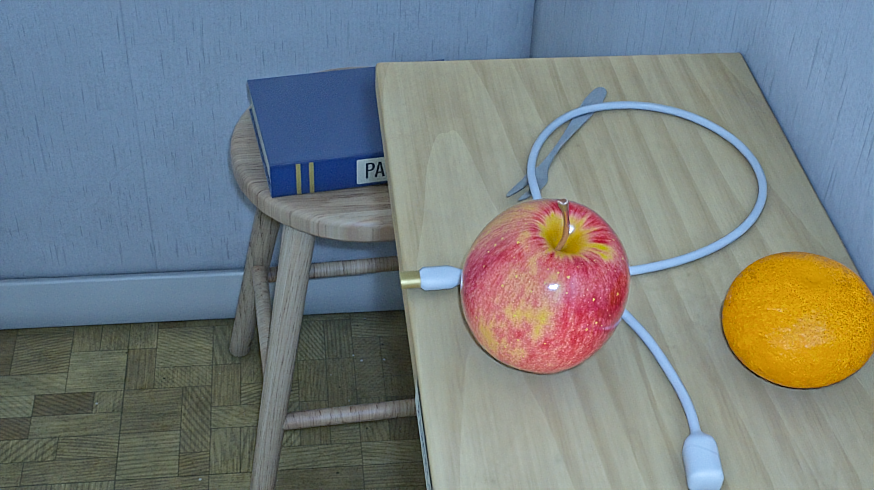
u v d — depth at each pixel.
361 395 1.718
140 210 1.693
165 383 1.721
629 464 0.577
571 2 1.355
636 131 0.774
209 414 1.683
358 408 1.479
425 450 0.585
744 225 0.702
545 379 0.615
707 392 0.613
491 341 0.589
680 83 0.816
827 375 0.587
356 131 1.334
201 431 1.660
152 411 1.683
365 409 1.478
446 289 0.661
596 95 0.800
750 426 0.597
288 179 1.298
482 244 0.592
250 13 1.524
